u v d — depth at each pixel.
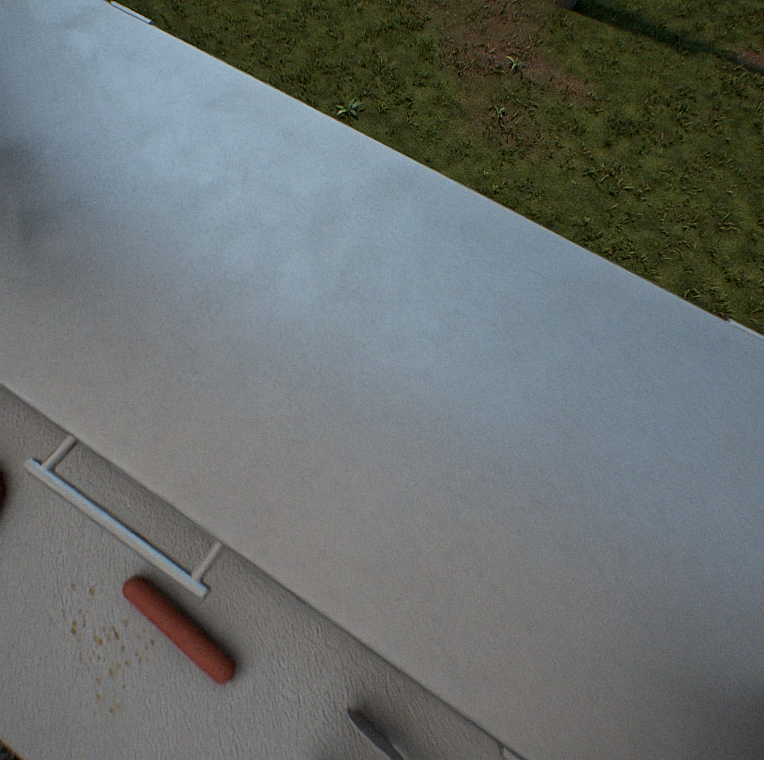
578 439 0.345
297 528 0.317
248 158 0.421
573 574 0.313
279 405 0.345
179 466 0.328
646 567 0.316
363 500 0.324
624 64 1.932
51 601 0.400
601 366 0.365
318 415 0.344
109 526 0.320
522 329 0.373
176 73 0.454
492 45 1.942
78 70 0.450
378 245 0.395
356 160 0.425
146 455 0.329
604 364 0.366
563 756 0.279
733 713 0.290
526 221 0.409
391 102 1.814
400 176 0.421
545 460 0.338
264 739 0.373
